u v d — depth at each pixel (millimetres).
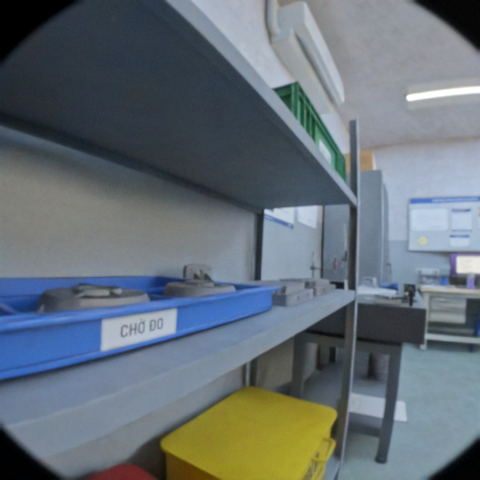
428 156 3324
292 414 883
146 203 761
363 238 2108
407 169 3450
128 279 605
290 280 852
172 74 340
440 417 1384
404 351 2688
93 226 628
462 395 1631
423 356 2512
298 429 792
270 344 383
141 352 261
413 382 1914
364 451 1138
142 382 196
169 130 507
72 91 371
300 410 911
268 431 779
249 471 599
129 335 252
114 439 652
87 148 566
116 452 652
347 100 2655
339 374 1686
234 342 313
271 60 1458
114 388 182
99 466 602
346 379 1008
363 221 2119
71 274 583
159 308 269
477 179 3012
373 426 1084
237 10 1149
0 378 157
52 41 261
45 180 531
